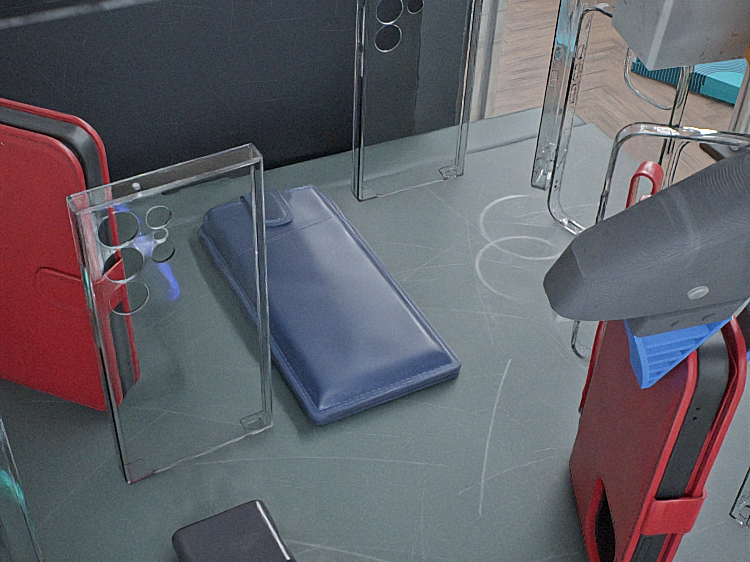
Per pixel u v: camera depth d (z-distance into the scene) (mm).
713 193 261
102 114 721
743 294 295
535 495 512
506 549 488
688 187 264
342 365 550
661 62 287
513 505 507
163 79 725
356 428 541
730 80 1360
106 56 695
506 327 602
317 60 771
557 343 593
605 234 271
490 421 547
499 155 733
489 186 705
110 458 520
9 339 530
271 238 629
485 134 752
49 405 544
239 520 475
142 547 481
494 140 747
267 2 723
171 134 755
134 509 497
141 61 709
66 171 439
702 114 1351
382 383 550
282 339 569
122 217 665
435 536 492
